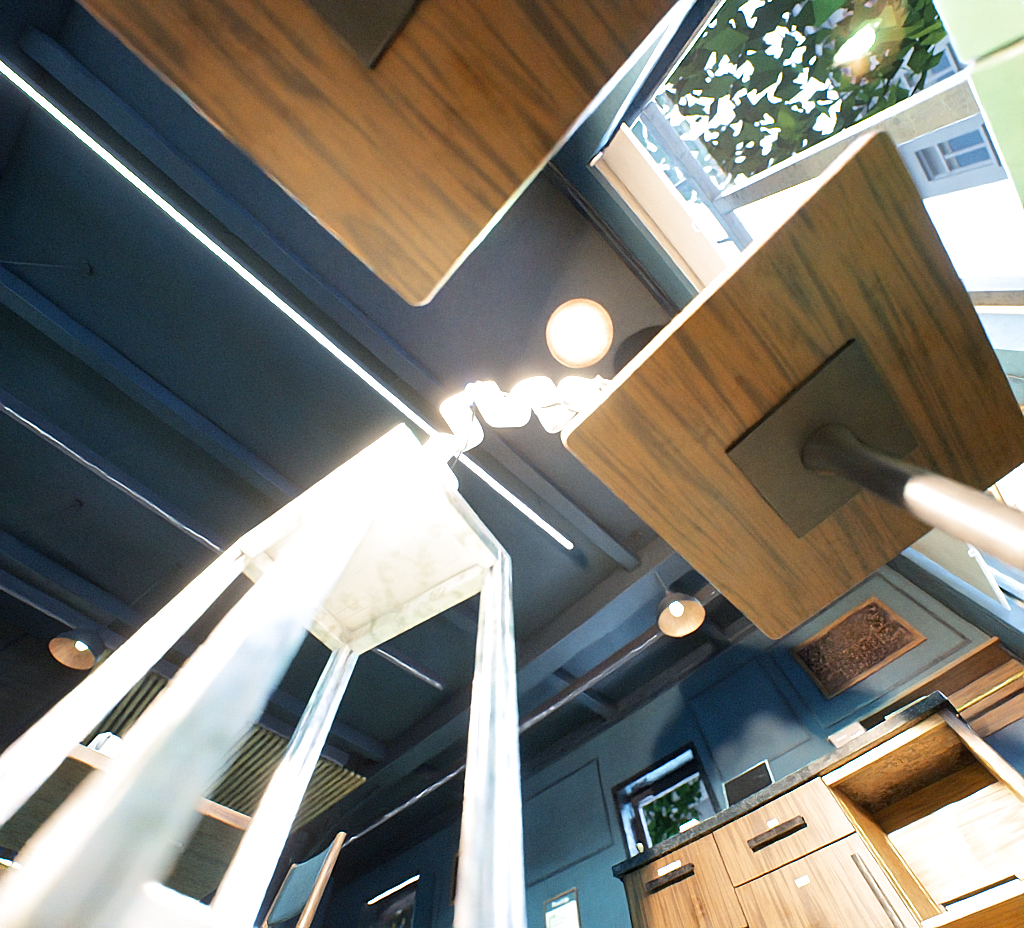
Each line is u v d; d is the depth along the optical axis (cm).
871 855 111.3
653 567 307.8
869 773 134.7
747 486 63.7
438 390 280.4
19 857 399.6
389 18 39.6
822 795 128.8
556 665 368.9
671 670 414.4
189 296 264.8
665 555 328.0
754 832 135.7
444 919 408.9
